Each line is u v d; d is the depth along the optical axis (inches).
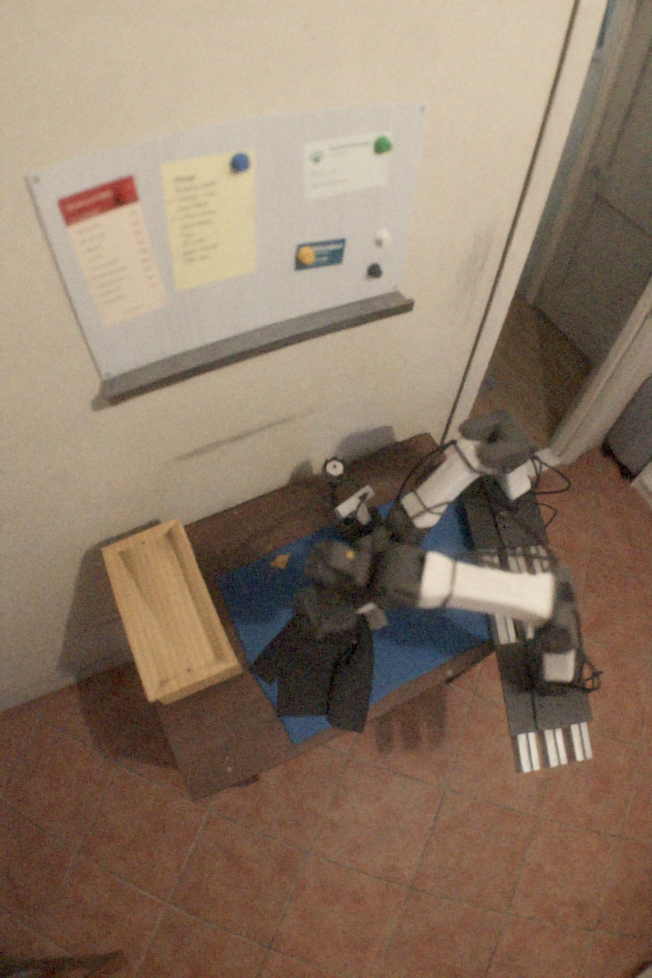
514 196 33.28
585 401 78.32
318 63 20.27
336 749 64.66
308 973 48.87
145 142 19.88
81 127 17.99
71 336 26.86
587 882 55.19
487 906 54.01
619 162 76.78
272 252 28.74
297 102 21.72
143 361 30.74
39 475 34.07
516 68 24.05
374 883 55.61
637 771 63.29
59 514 38.49
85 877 52.75
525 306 115.52
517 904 54.03
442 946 51.19
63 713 64.01
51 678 62.70
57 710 64.12
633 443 83.62
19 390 27.71
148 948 48.79
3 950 45.07
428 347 44.14
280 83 20.48
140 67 16.99
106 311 26.47
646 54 59.04
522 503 43.63
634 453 84.38
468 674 70.78
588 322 102.12
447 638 43.12
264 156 23.33
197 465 42.46
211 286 28.73
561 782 62.80
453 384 51.08
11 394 27.60
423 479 51.50
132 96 17.95
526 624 28.57
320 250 30.18
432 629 43.49
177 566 39.30
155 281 26.55
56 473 34.84
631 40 59.59
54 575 44.66
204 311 29.98
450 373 49.17
